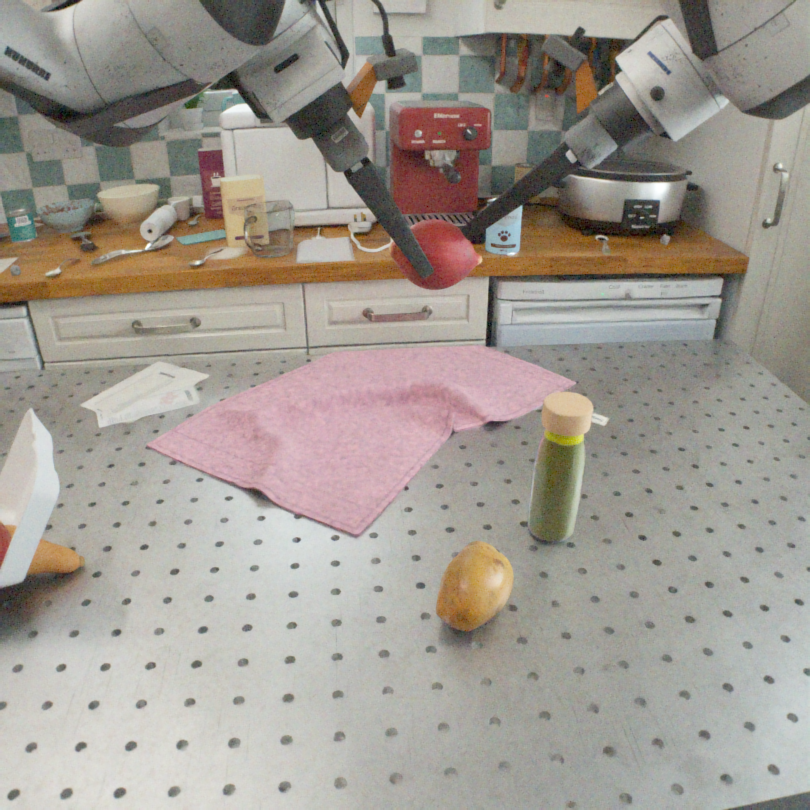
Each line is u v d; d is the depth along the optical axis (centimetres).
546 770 57.8
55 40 38.3
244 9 37.4
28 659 67.7
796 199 138.7
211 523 89.5
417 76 172.4
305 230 157.2
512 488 96.7
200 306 137.3
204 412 115.2
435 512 92.0
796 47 37.0
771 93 39.5
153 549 84.5
